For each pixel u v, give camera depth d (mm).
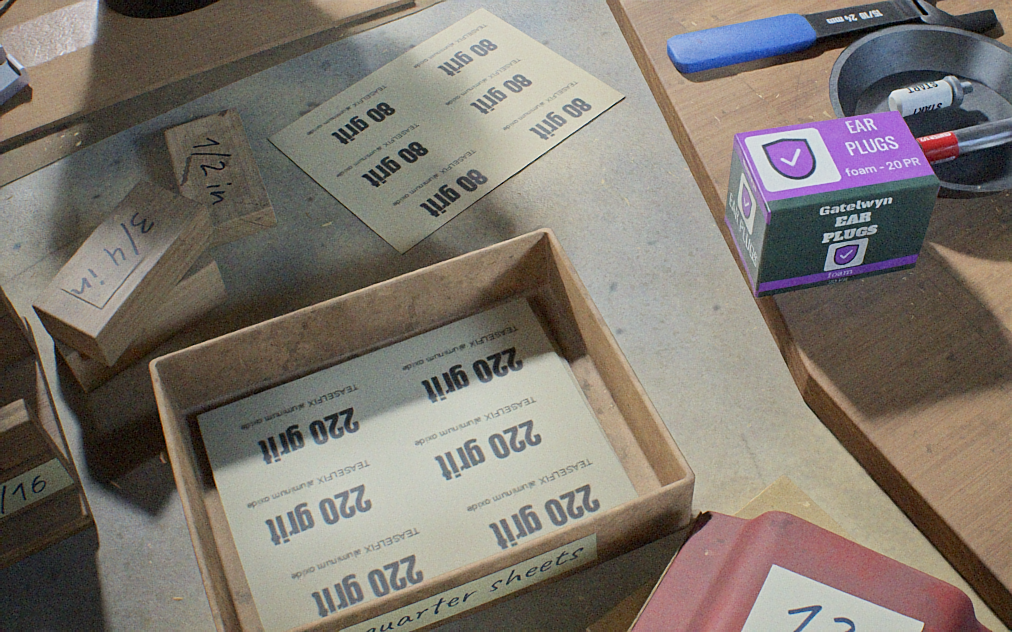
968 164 490
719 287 464
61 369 415
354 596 355
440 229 479
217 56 546
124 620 345
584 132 524
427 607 339
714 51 529
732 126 504
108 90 525
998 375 416
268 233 472
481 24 576
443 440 400
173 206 421
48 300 384
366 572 361
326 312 406
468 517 379
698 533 360
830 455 411
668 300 458
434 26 575
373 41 565
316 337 413
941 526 376
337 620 321
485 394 415
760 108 513
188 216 417
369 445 396
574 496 387
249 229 467
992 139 487
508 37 569
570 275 421
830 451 412
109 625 343
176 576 359
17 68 517
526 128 523
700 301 459
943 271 451
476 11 584
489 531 376
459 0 591
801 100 518
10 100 518
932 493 380
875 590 325
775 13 563
